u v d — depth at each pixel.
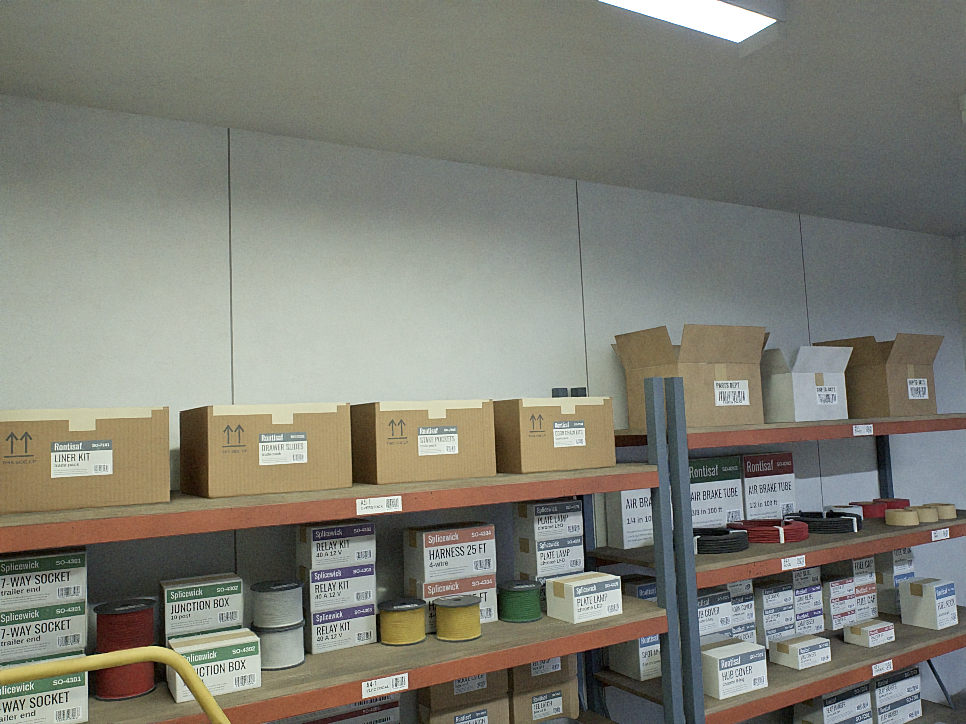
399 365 2.396
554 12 1.665
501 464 2.157
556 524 2.274
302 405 1.801
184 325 2.092
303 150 2.308
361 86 1.980
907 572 3.200
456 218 2.548
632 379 2.642
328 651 1.904
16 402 1.880
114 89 1.932
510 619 2.113
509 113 2.193
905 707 3.136
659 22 1.725
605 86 2.044
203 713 1.555
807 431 2.549
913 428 2.845
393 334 2.396
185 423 1.877
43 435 1.534
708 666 2.332
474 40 1.771
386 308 2.393
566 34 1.761
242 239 2.192
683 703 2.276
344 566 1.945
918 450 3.701
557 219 2.755
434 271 2.489
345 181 2.366
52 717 1.459
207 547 2.066
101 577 1.935
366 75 1.920
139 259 2.051
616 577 2.155
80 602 1.652
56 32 1.652
